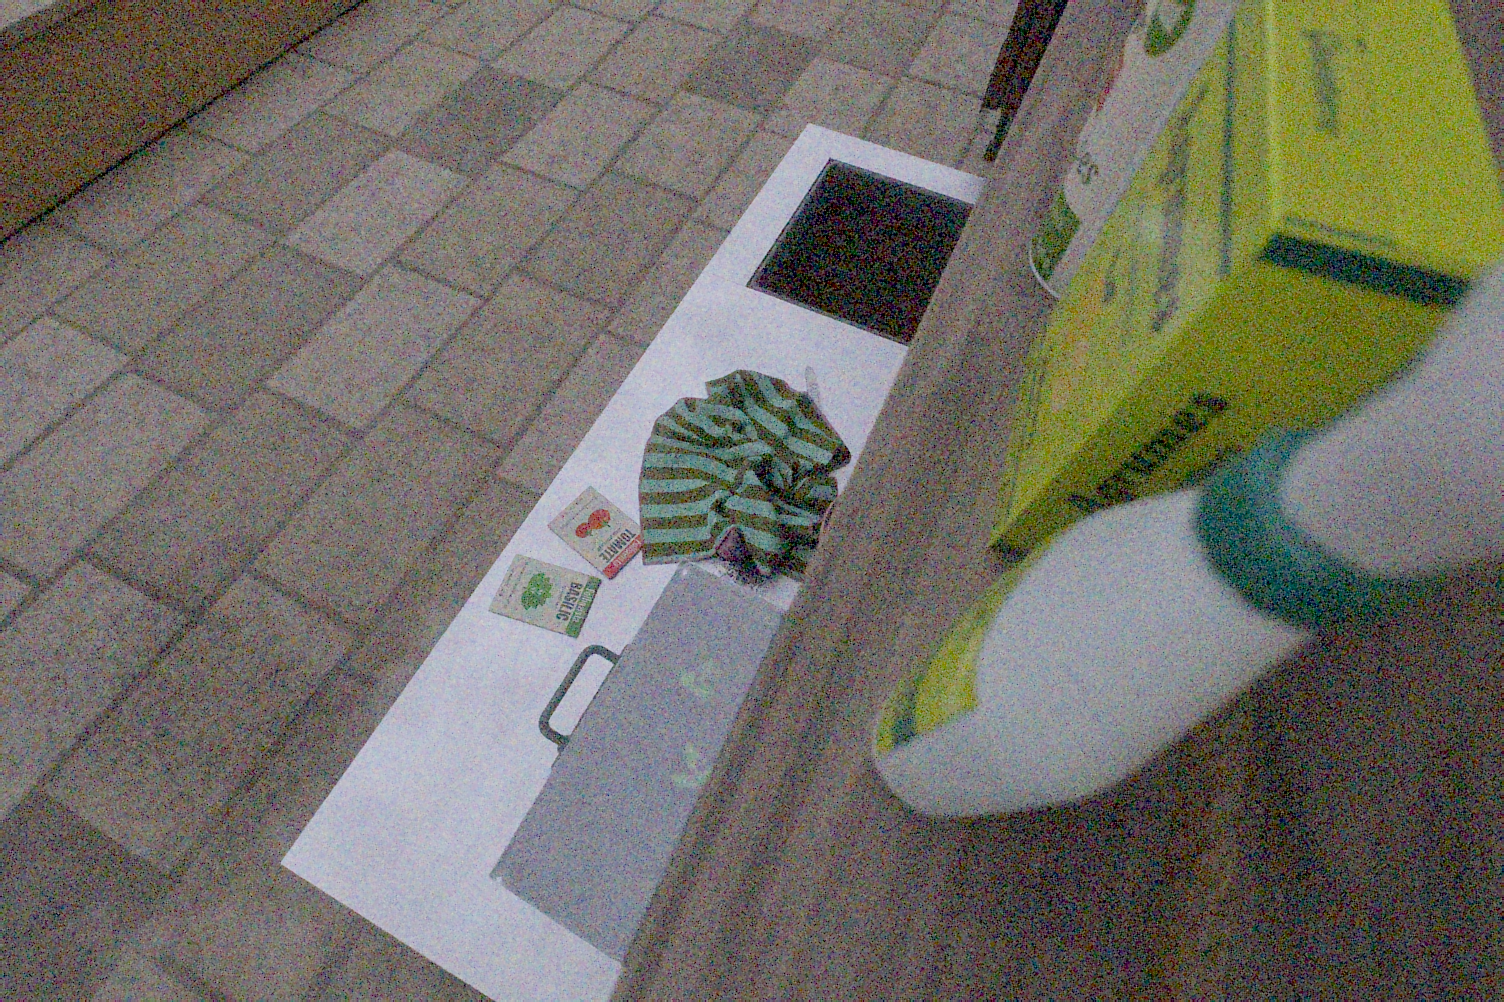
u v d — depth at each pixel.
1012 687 0.157
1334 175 0.162
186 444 1.887
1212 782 0.281
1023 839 0.267
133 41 2.349
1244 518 0.108
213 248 2.259
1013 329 0.399
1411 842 0.153
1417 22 0.197
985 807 0.199
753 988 0.241
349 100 2.678
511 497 1.836
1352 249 0.151
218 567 1.714
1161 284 0.212
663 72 2.837
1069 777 0.155
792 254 1.208
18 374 1.983
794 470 0.877
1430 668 0.167
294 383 1.999
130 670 1.583
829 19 3.078
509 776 0.716
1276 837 0.192
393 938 1.346
